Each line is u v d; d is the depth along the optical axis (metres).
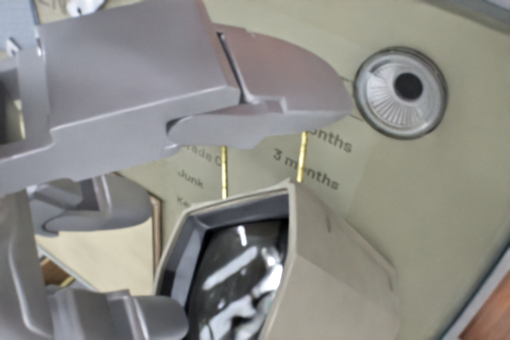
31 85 0.087
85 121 0.079
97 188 0.196
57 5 0.311
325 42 0.220
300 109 0.107
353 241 0.234
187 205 0.350
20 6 0.330
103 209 0.193
